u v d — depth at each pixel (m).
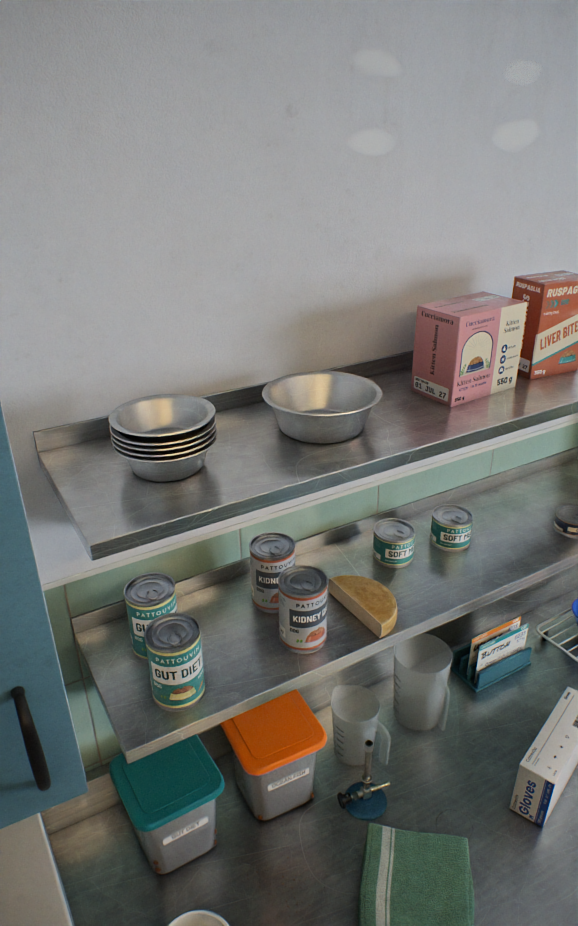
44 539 0.988
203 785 1.087
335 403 1.035
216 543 1.151
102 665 1.010
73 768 0.723
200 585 1.162
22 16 0.725
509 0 1.017
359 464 0.877
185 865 1.140
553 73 1.114
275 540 1.108
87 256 0.863
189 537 1.117
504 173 1.146
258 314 1.018
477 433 0.967
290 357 1.077
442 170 1.081
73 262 0.857
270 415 1.027
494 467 1.447
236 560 1.188
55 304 0.866
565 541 1.277
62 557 1.015
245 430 0.979
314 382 1.033
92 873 1.128
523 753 1.329
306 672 0.989
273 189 0.952
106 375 0.937
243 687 0.966
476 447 1.392
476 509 1.385
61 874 1.126
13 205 0.797
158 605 0.971
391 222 1.072
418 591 1.151
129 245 0.883
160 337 0.954
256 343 1.036
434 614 1.098
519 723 1.396
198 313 0.969
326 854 1.154
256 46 0.862
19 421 0.902
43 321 0.867
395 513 1.339
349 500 1.270
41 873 0.857
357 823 1.205
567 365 1.164
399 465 0.913
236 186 0.923
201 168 0.890
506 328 1.044
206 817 1.109
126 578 1.087
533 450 1.492
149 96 0.823
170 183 0.878
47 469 0.882
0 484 0.561
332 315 1.085
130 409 0.879
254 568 1.085
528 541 1.279
